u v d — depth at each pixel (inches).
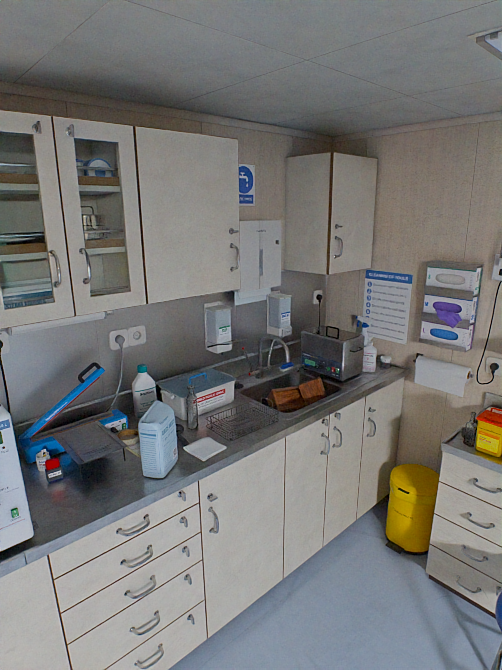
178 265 62.89
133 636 57.39
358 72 52.64
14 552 44.37
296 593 80.33
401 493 86.48
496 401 81.86
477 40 40.82
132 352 74.65
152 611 58.85
